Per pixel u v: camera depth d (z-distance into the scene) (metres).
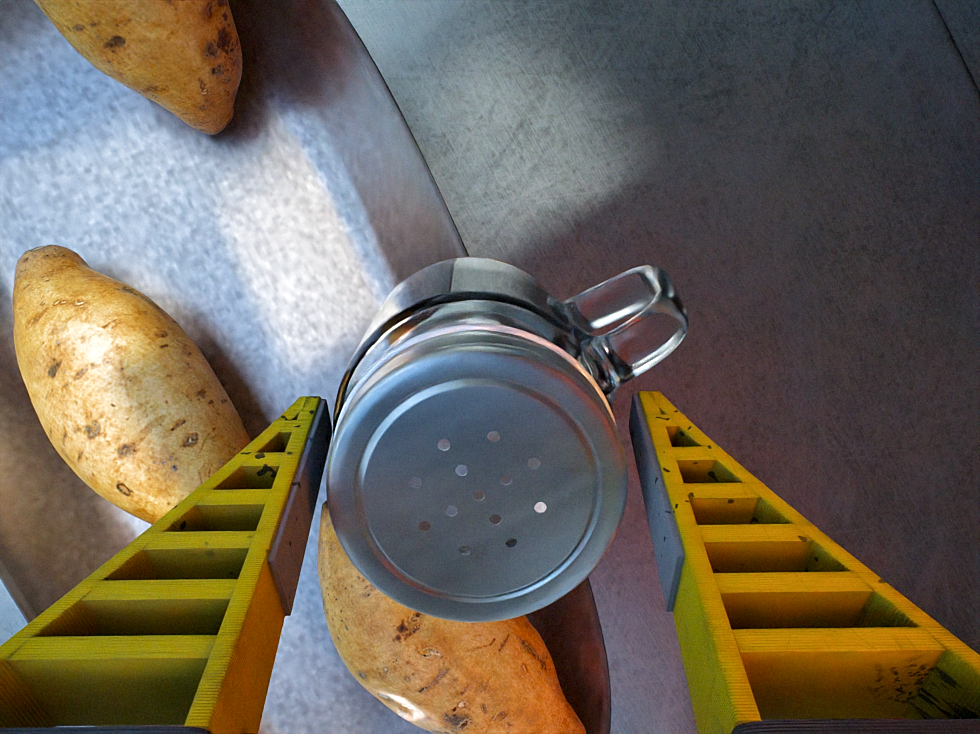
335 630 0.233
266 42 0.254
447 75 0.270
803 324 0.289
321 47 0.245
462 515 0.119
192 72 0.224
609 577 0.283
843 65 0.288
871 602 0.099
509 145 0.274
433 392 0.113
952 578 0.300
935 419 0.297
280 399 0.266
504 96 0.273
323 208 0.265
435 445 0.116
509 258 0.275
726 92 0.282
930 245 0.294
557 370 0.114
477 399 0.114
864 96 0.289
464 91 0.271
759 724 0.082
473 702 0.224
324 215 0.266
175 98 0.231
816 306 0.289
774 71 0.284
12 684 0.093
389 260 0.264
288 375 0.266
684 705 0.288
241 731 0.094
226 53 0.228
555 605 0.262
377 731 0.273
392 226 0.258
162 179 0.259
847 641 0.091
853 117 0.289
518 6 0.272
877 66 0.289
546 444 0.116
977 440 0.299
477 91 0.272
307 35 0.246
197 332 0.262
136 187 0.258
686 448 0.123
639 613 0.285
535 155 0.275
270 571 0.106
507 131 0.273
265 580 0.104
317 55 0.248
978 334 0.298
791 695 0.097
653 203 0.280
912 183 0.292
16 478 0.241
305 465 0.123
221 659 0.091
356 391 0.125
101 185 0.257
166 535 0.109
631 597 0.284
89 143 0.255
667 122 0.280
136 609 0.100
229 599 0.099
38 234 0.255
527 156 0.274
